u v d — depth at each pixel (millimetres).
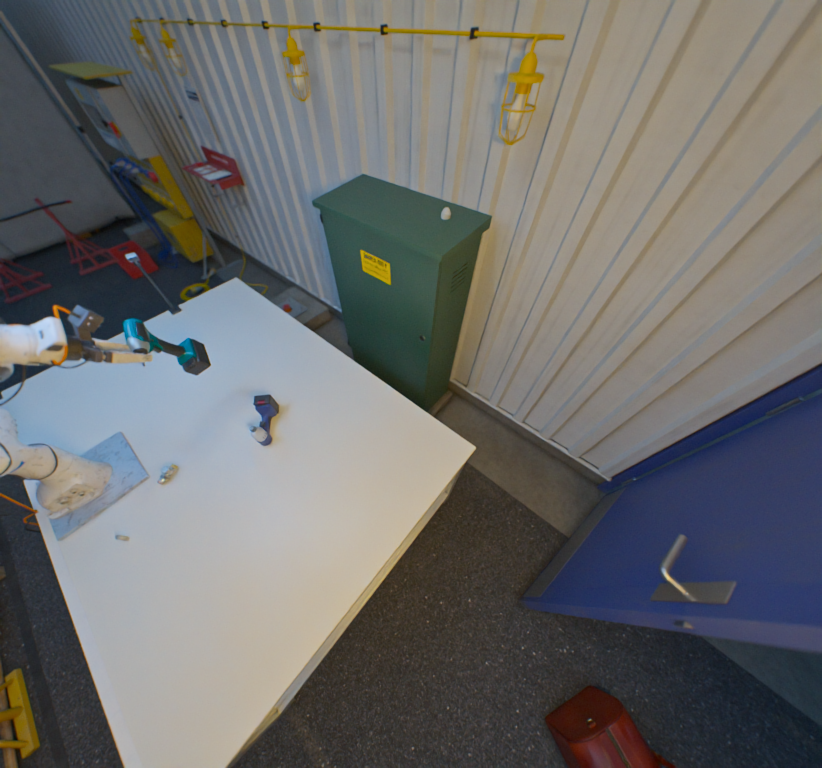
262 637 820
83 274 3383
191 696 753
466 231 1145
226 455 1149
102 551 955
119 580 906
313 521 999
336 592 879
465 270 1326
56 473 936
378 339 1827
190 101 2193
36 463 876
